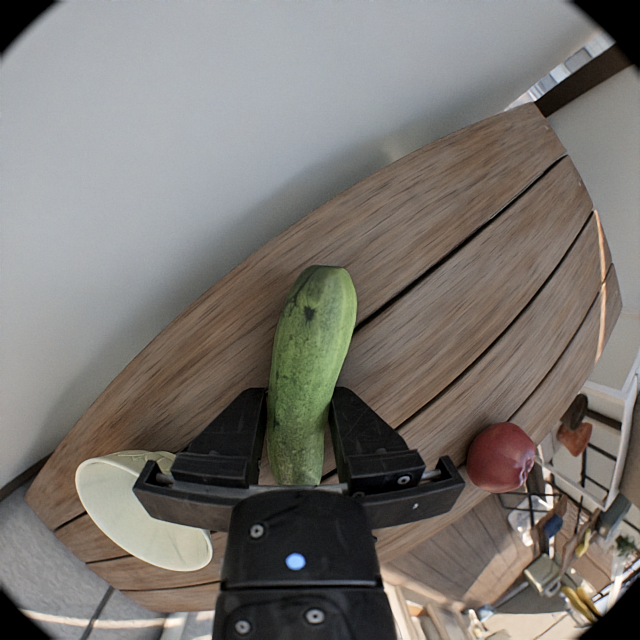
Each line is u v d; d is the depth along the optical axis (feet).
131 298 0.576
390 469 0.311
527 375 0.654
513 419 0.666
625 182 0.548
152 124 0.205
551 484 3.070
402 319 0.611
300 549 0.177
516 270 0.620
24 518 0.527
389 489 0.318
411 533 0.685
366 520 0.249
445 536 3.564
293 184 0.678
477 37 0.253
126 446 0.601
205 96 0.218
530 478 3.600
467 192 0.592
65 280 0.300
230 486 0.298
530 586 4.295
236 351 0.596
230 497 0.278
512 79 0.546
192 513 0.270
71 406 0.801
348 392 0.548
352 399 0.521
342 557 0.175
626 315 0.883
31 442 0.603
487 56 0.344
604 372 1.371
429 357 0.624
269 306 0.591
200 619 0.976
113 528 0.407
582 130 0.631
